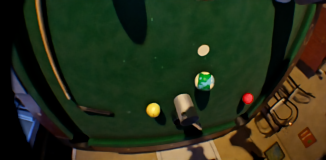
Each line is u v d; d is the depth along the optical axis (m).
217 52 0.331
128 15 0.210
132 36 0.239
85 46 0.214
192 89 0.400
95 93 0.299
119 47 0.245
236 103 0.589
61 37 0.178
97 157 1.121
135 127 0.468
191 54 0.311
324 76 1.082
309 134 1.170
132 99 0.354
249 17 0.285
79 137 0.459
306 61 1.278
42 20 0.128
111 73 0.277
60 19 0.157
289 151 1.474
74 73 0.240
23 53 0.132
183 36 0.274
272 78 0.556
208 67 0.357
